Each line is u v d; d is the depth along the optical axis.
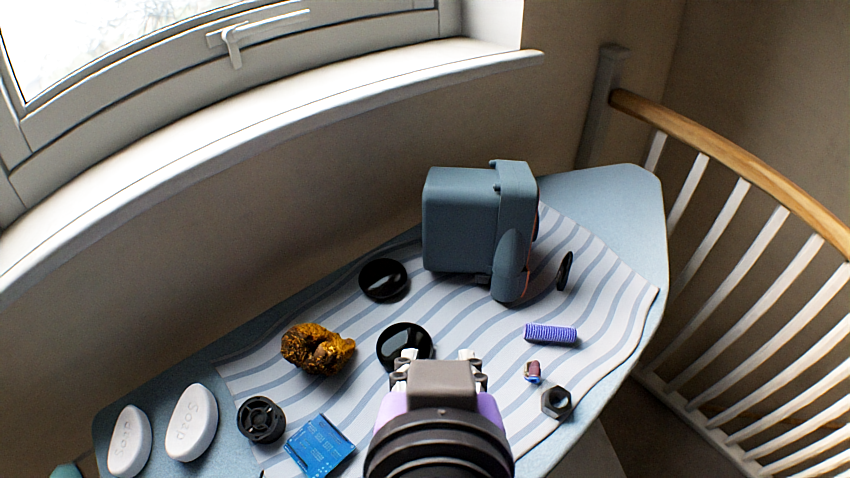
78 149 0.301
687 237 1.526
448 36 0.603
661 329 1.917
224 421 0.318
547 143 0.790
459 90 0.510
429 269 0.434
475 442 0.119
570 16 0.566
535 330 0.371
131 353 0.367
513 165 0.409
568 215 0.542
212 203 0.357
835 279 0.407
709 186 1.301
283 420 0.315
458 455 0.117
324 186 0.455
